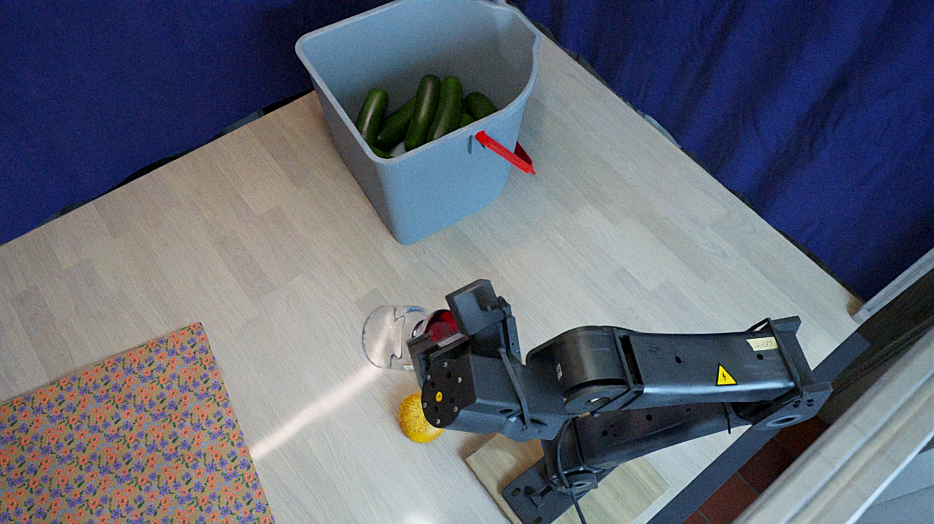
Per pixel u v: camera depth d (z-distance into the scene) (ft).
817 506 0.690
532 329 3.569
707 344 2.044
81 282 3.644
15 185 3.571
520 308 3.632
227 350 3.463
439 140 3.108
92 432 3.217
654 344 1.970
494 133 3.351
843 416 0.775
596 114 4.377
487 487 3.092
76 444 3.186
